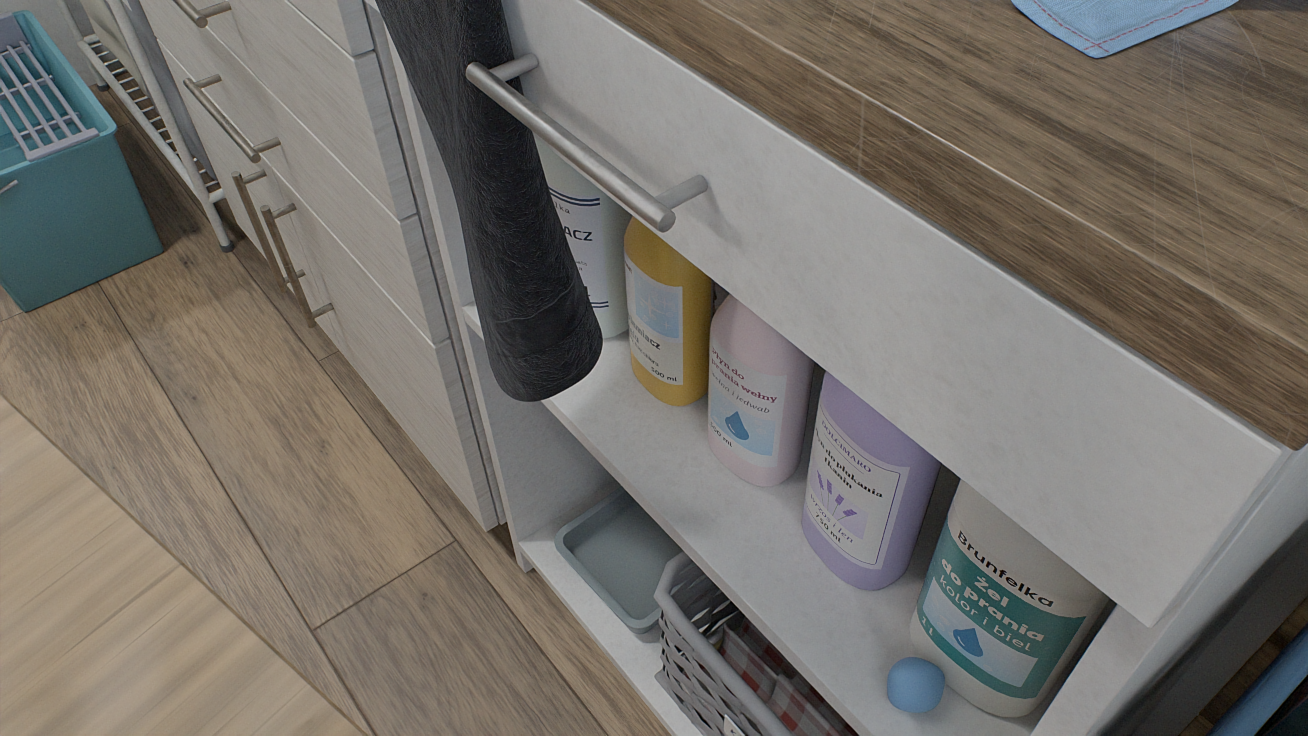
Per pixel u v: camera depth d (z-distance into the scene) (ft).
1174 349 0.883
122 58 5.917
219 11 3.005
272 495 4.257
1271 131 0.977
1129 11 1.127
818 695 3.019
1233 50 1.075
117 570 1.432
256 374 4.728
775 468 2.335
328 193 3.192
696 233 1.460
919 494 1.942
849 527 2.064
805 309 1.328
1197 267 0.851
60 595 1.408
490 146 1.668
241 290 5.123
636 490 2.416
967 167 0.973
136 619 1.379
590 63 1.465
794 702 2.967
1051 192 0.924
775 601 2.198
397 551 4.053
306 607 3.895
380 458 4.373
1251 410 0.851
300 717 1.279
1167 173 0.938
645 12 1.282
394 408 4.134
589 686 3.646
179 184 5.738
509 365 1.992
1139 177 0.935
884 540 2.037
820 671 2.087
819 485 2.098
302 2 2.426
